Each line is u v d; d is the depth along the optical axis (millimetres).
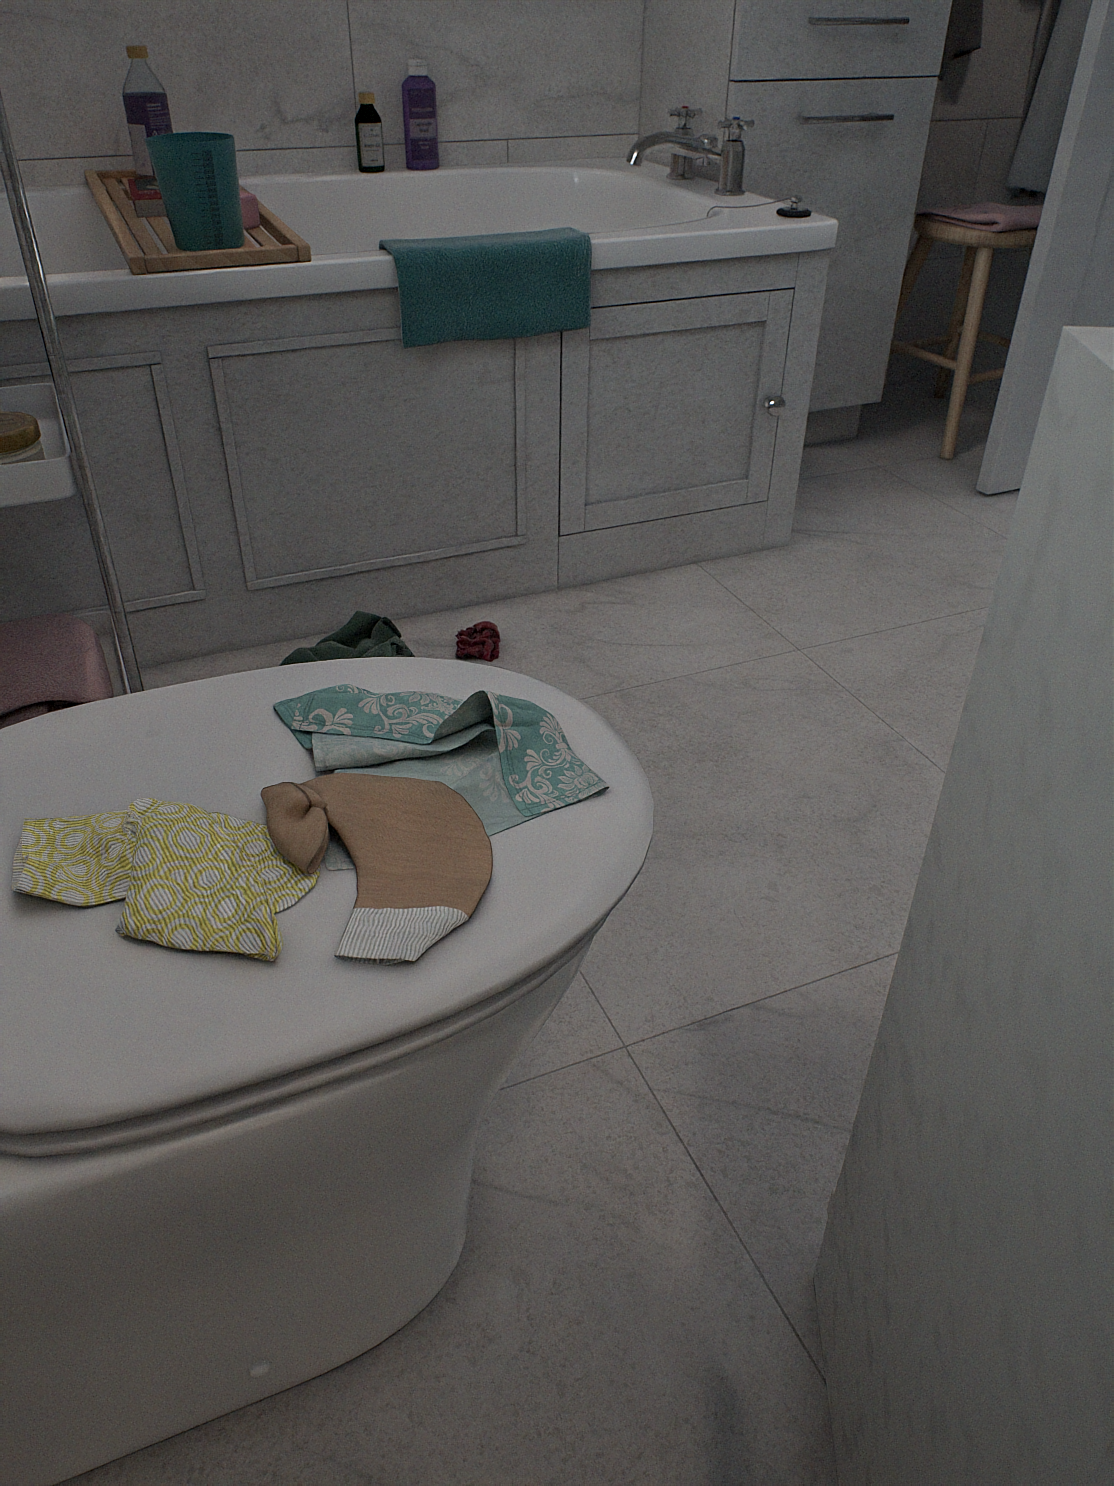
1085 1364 413
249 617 1719
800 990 1178
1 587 1546
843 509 2218
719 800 1443
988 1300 516
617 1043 1118
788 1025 1139
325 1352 832
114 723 764
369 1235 762
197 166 1408
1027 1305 470
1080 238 2022
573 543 1884
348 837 644
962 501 2258
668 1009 1155
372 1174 684
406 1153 689
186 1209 597
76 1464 781
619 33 2174
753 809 1429
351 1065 569
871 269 2266
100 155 1943
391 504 1713
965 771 588
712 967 1204
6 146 987
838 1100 1065
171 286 1418
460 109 2133
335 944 595
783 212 1771
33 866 609
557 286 1611
